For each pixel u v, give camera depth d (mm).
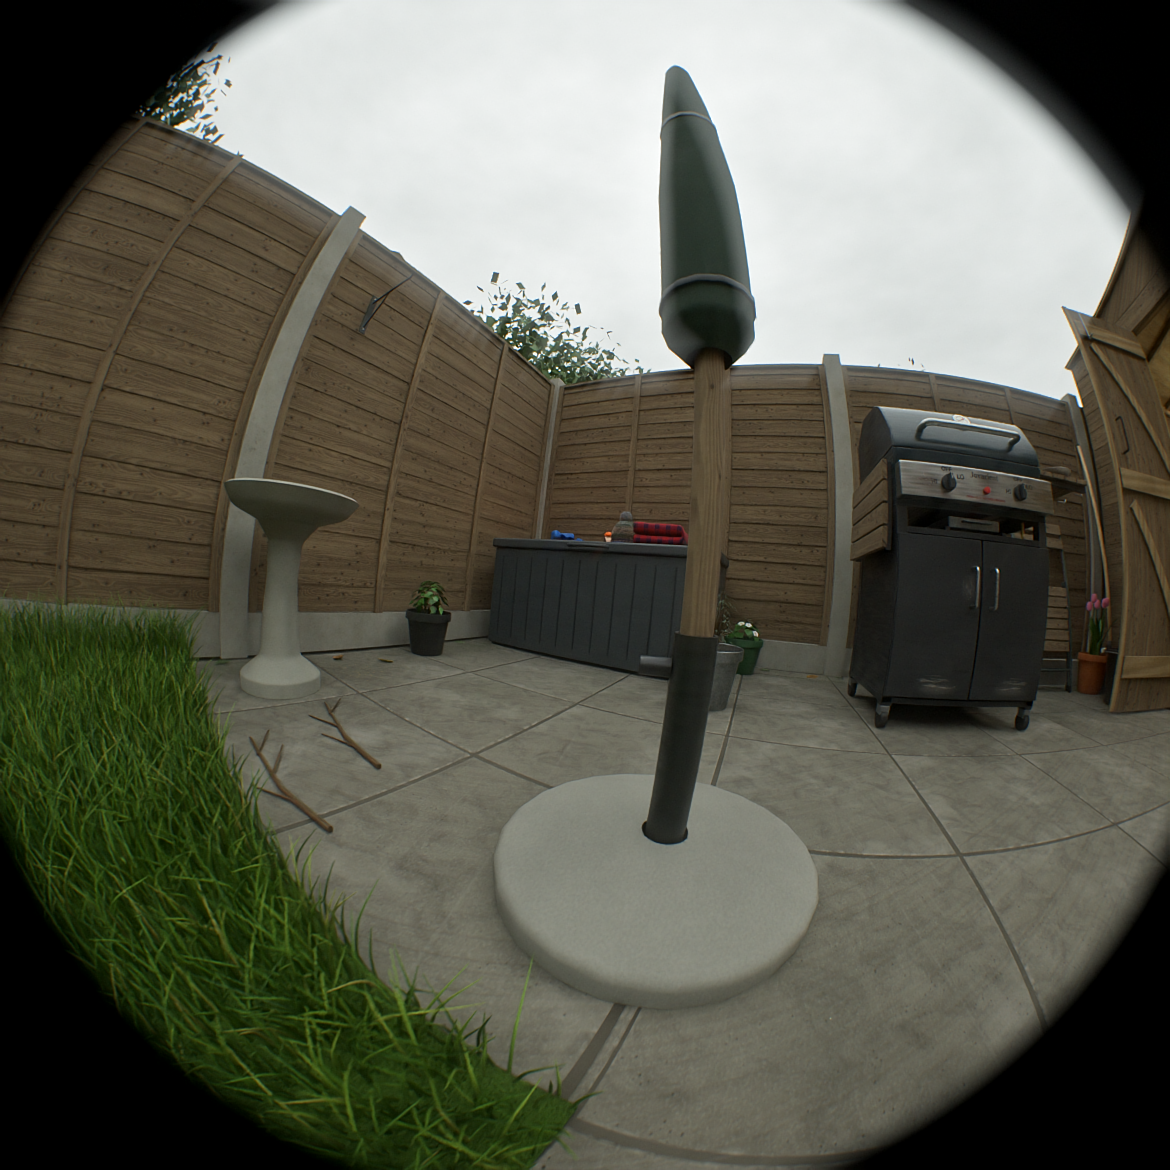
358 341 1161
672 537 1582
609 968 197
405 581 1563
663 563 1491
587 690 1231
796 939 210
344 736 604
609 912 259
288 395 947
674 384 2151
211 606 784
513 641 1793
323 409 1100
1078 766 291
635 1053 125
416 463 1555
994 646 690
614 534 1907
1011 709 802
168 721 331
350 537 1293
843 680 1517
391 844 361
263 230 619
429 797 494
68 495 296
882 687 879
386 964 181
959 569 771
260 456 884
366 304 1142
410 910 261
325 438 1132
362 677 1003
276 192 572
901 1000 102
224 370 713
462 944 234
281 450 979
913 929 186
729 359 443
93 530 396
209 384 680
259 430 862
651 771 681
